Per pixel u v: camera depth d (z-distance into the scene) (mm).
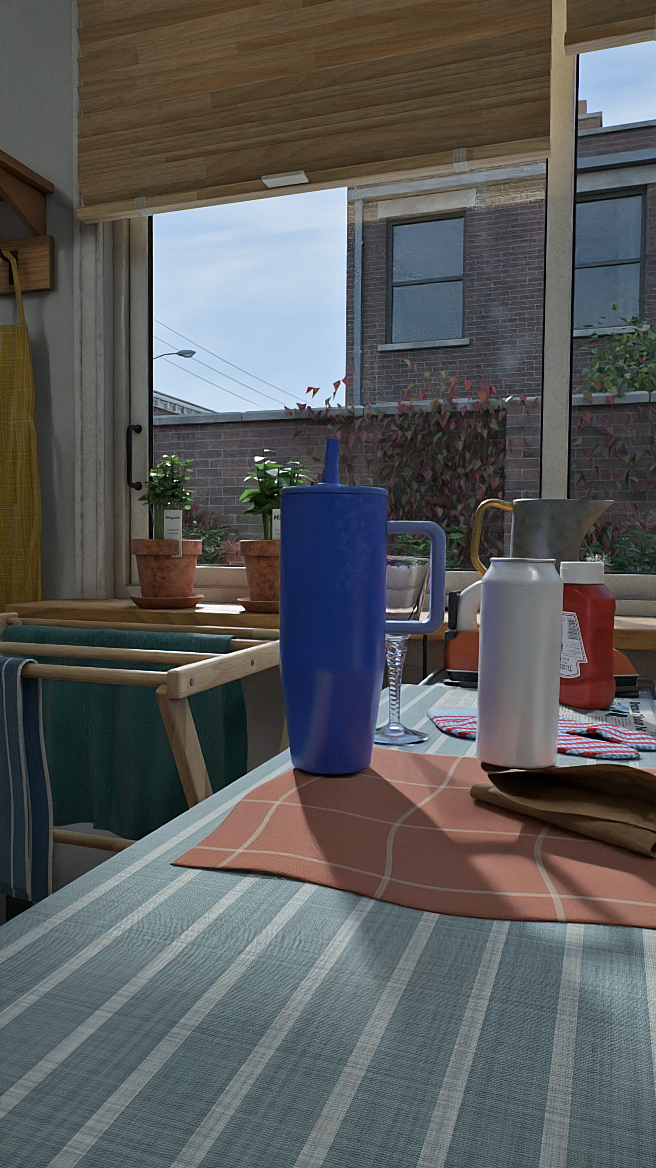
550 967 354
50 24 1693
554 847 494
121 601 1647
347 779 634
